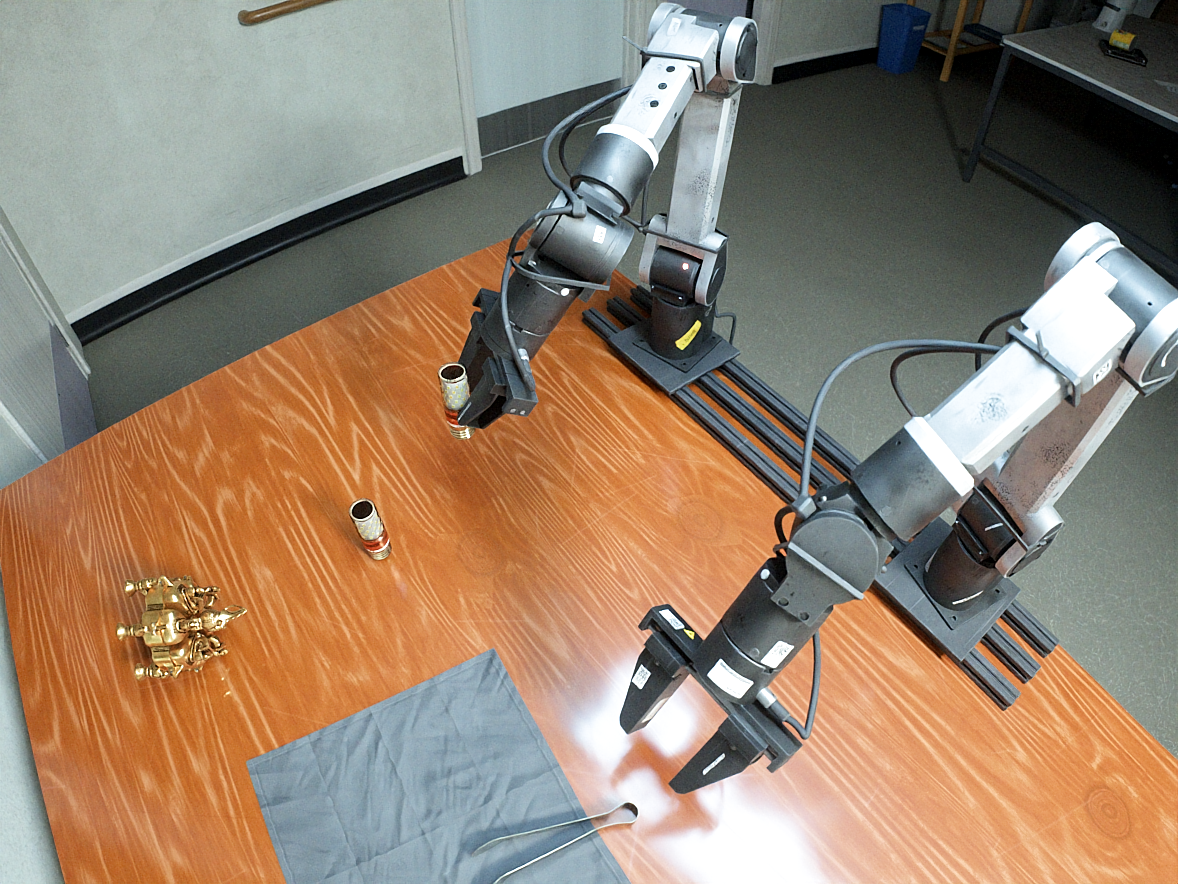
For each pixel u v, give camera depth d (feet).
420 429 2.844
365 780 1.950
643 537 2.503
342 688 2.142
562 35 9.167
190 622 1.972
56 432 5.087
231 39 6.425
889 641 2.215
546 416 2.880
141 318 7.754
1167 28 9.511
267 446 2.797
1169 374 1.199
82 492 2.647
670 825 1.869
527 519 2.558
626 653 2.221
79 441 5.671
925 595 2.223
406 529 2.534
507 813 1.895
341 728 2.053
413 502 2.611
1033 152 10.729
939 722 2.021
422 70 8.111
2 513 2.571
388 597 2.355
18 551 2.447
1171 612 5.017
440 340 3.191
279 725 2.054
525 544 2.490
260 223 8.154
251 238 8.212
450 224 8.739
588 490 2.638
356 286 7.944
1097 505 5.800
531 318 1.920
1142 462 6.125
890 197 9.268
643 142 1.777
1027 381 1.192
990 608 2.179
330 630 2.273
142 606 2.311
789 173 9.612
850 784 1.918
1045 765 1.889
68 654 2.170
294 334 3.249
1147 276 1.088
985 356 7.117
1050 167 10.383
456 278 3.493
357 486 2.661
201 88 6.587
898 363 1.703
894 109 11.449
